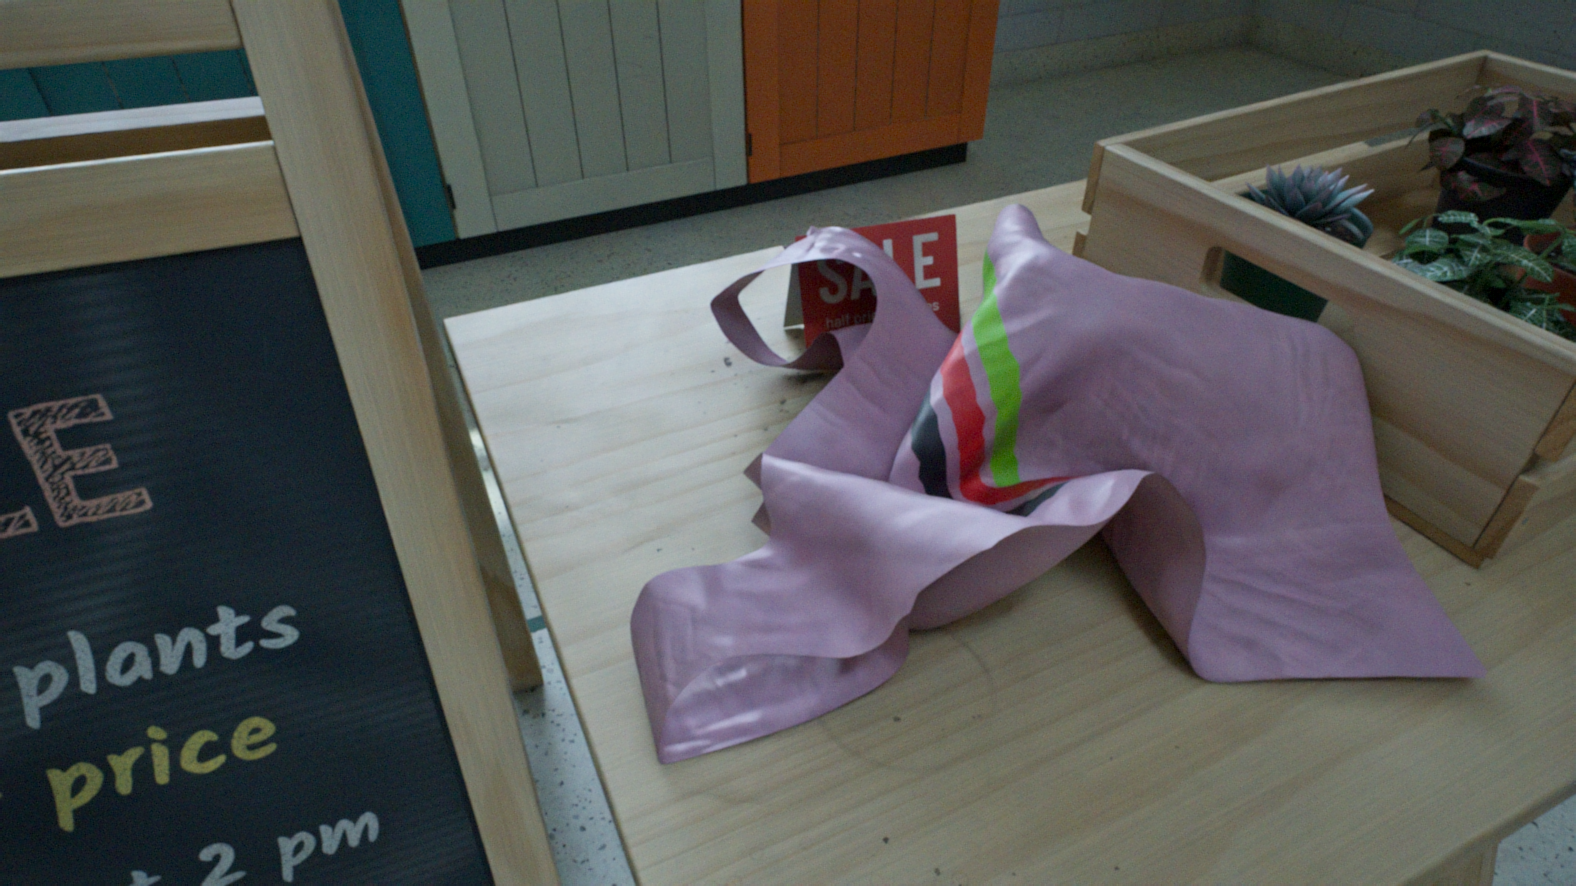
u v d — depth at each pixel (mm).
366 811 595
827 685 368
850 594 350
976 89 2212
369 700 569
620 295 630
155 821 552
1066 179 2291
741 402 532
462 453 745
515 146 1829
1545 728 360
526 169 1863
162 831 556
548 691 1099
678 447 499
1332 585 410
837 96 2072
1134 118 2630
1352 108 640
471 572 555
